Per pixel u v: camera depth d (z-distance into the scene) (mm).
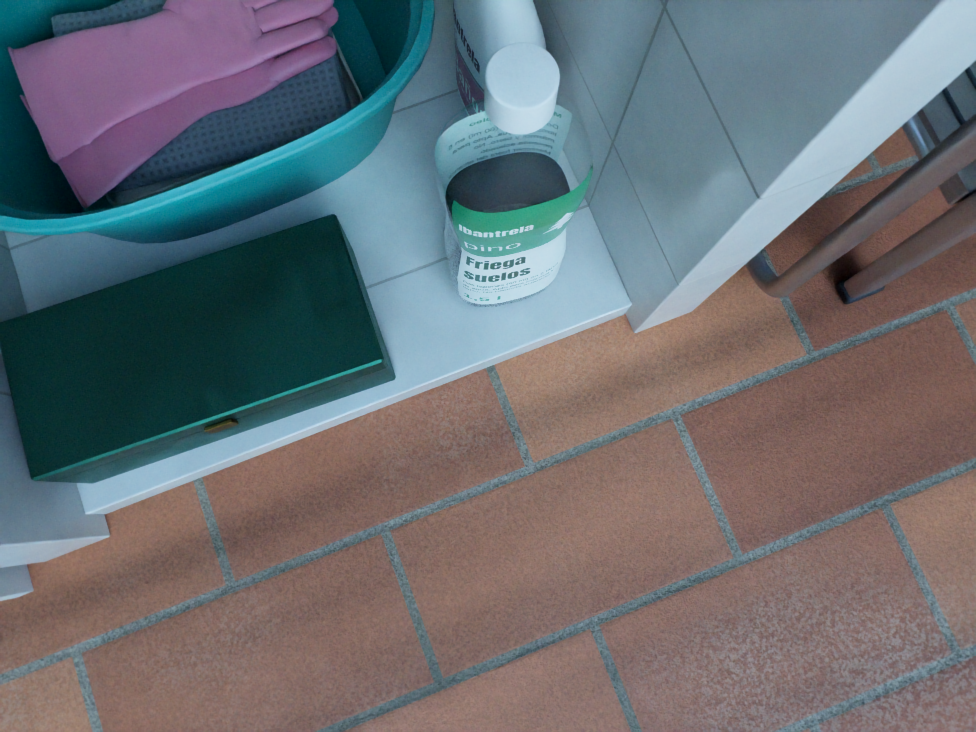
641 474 641
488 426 648
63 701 605
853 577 625
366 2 656
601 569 626
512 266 533
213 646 614
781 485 639
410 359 624
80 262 640
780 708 605
